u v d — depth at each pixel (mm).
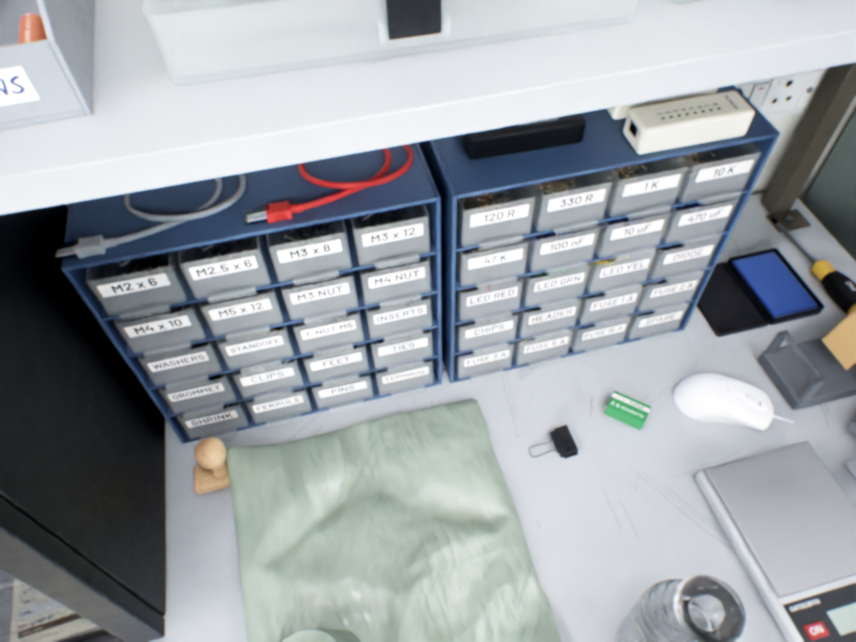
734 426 750
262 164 350
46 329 503
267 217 535
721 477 681
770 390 778
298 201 557
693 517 686
